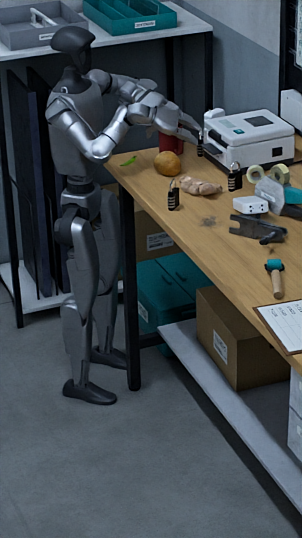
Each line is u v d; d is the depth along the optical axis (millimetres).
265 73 3903
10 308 4524
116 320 4423
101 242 3865
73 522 3365
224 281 2839
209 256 2962
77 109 3455
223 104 4303
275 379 3599
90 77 3613
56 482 3537
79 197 3644
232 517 3370
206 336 3754
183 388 3993
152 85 3688
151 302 4094
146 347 3923
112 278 3940
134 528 3336
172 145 3560
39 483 3534
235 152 3368
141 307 4242
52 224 4297
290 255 2957
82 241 3605
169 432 3762
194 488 3497
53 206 4320
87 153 3366
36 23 4183
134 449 3682
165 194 3319
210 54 4172
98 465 3611
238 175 3316
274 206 3172
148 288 4181
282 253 2968
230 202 3259
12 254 4222
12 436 3758
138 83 3674
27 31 3893
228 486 3502
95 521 3368
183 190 3317
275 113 3895
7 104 4395
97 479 3547
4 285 4696
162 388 3995
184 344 3830
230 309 3640
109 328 4064
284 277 2851
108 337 4085
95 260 3665
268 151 3418
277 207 3162
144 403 3915
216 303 3677
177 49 4580
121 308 4506
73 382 3953
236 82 4148
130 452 3669
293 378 2573
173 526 3340
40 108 4204
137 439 3731
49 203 4253
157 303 4080
